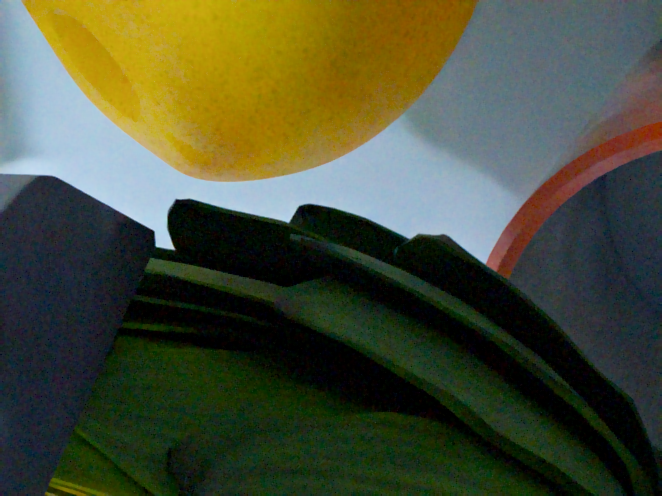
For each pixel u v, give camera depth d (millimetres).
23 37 402
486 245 374
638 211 353
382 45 297
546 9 353
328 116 303
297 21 290
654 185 350
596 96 355
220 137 305
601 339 331
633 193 352
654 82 289
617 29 349
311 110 301
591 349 325
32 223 113
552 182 265
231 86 295
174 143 316
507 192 368
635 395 326
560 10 352
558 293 318
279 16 289
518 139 364
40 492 112
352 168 380
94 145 403
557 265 318
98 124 401
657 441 317
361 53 296
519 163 365
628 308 348
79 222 131
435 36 305
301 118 302
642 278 357
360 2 291
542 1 353
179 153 317
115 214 149
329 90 298
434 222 377
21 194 109
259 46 291
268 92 296
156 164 399
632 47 349
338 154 319
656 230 353
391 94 307
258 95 297
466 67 363
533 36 356
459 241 376
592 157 261
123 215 154
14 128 410
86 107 401
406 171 376
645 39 348
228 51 292
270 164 314
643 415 322
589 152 262
